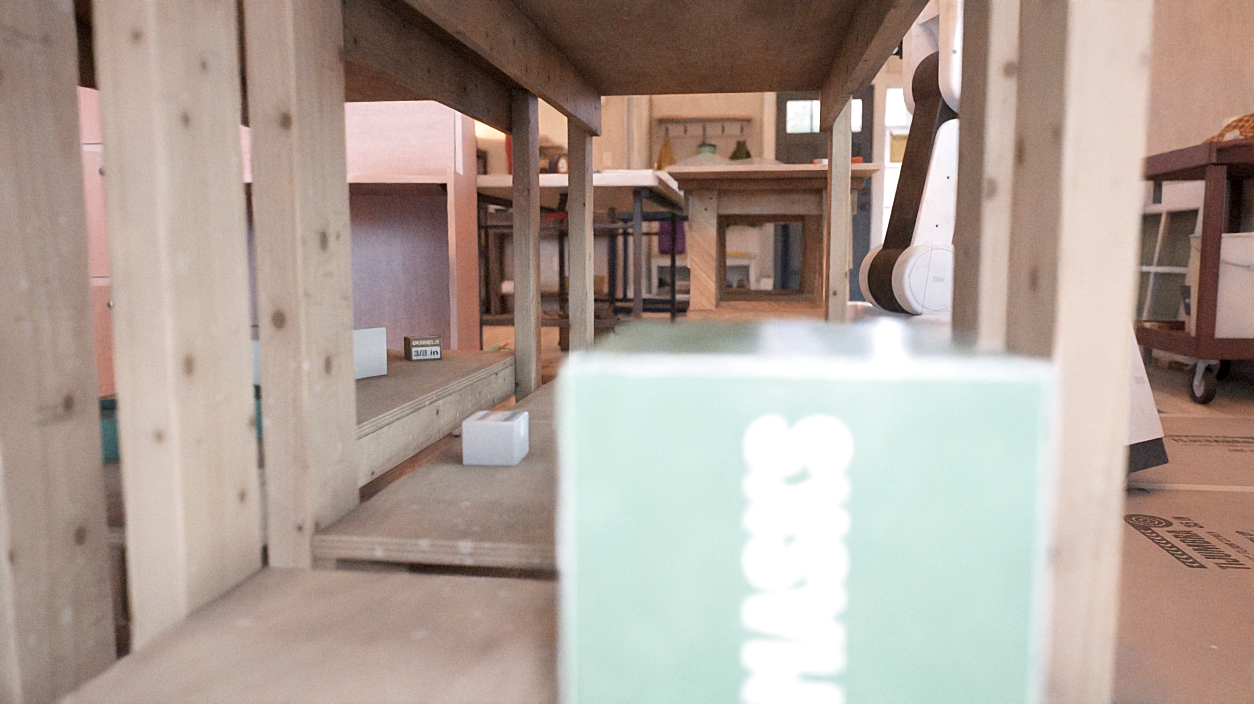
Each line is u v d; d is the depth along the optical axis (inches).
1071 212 17.89
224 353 22.99
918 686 10.02
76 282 24.16
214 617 21.52
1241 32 138.91
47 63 23.07
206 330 22.22
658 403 10.08
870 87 329.93
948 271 71.89
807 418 9.87
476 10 41.07
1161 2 166.31
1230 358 112.45
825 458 9.89
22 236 22.35
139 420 21.16
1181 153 117.74
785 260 194.27
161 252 20.63
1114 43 17.45
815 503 9.96
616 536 10.31
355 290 116.37
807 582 10.06
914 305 71.60
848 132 69.60
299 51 26.59
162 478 21.23
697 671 10.35
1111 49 17.47
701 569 10.21
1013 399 9.55
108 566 25.52
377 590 23.21
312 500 27.75
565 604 10.51
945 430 9.68
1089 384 18.18
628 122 282.47
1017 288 20.82
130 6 20.10
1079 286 18.01
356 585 23.56
